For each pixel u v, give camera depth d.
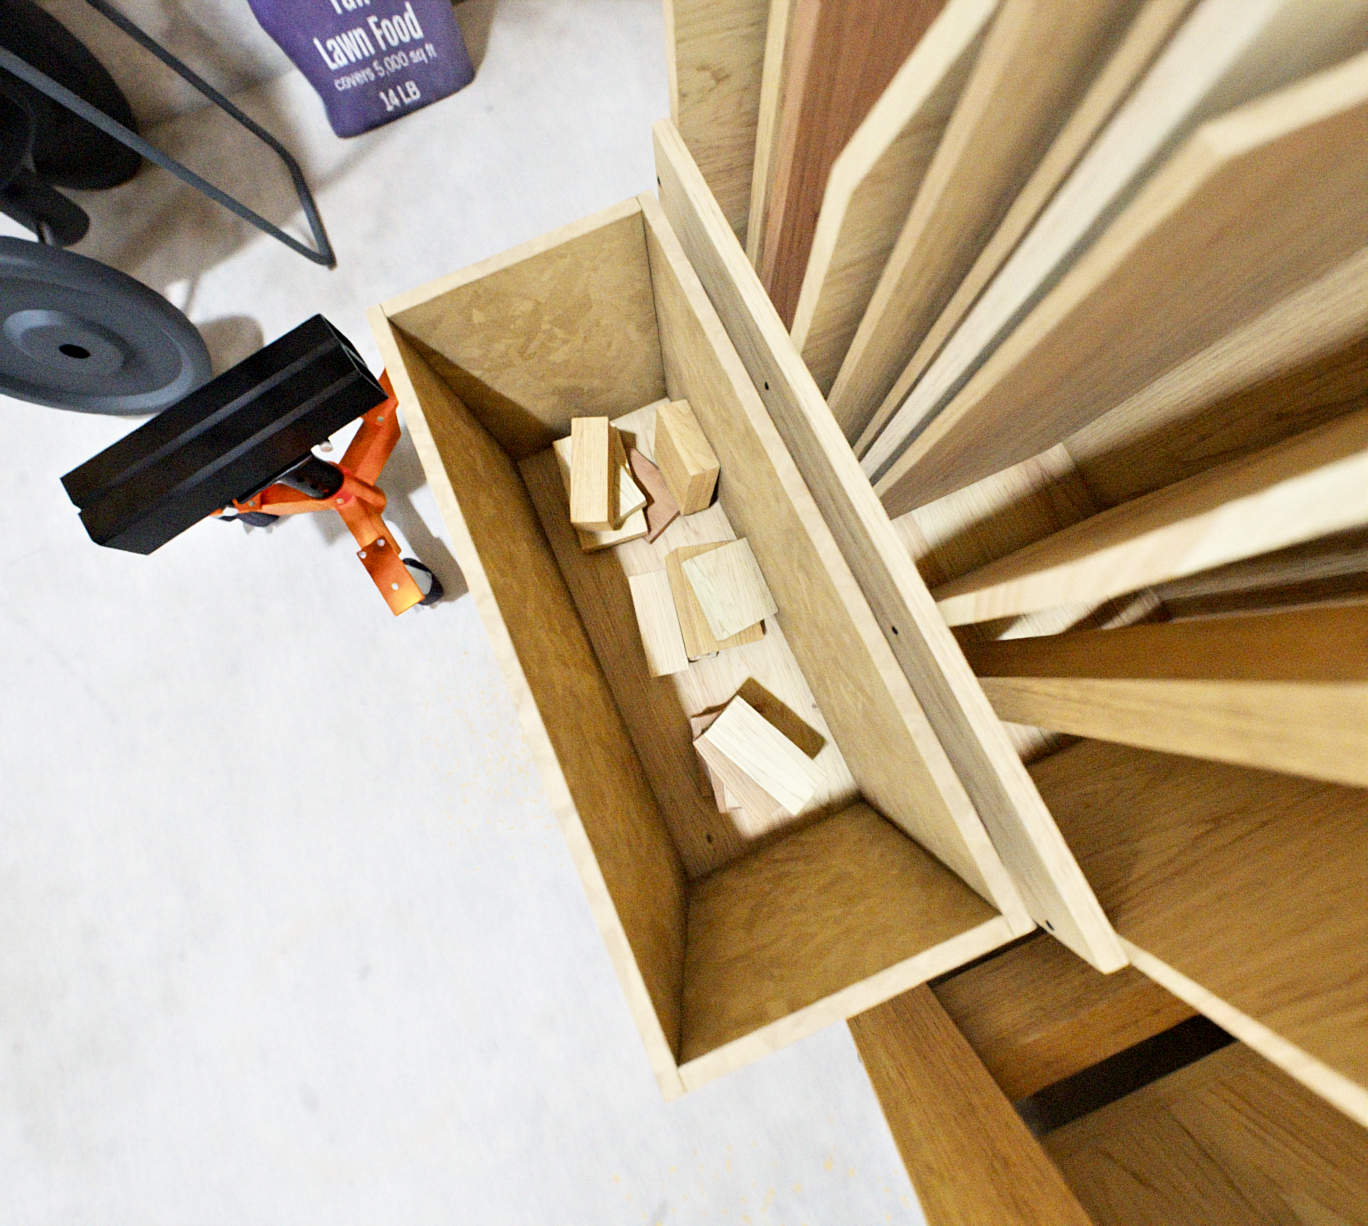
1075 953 0.432
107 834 0.614
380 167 0.754
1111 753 0.482
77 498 0.421
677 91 0.359
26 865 0.612
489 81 0.770
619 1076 0.549
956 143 0.200
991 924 0.289
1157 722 0.223
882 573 0.336
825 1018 0.285
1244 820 0.326
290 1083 0.562
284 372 0.434
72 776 0.627
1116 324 0.239
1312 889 0.260
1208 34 0.139
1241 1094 0.340
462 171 0.746
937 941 0.292
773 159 0.369
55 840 0.615
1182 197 0.150
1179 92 0.149
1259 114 0.138
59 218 0.615
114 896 0.602
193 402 0.431
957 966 0.553
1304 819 0.306
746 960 0.355
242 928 0.590
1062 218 0.195
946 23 0.190
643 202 0.375
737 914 0.424
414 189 0.745
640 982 0.292
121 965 0.589
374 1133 0.550
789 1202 0.524
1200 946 0.257
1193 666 0.213
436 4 0.672
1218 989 0.233
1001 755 0.303
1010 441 0.421
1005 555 0.572
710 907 0.458
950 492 0.571
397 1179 0.543
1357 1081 0.182
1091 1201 0.321
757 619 0.523
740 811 0.552
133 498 0.419
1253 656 0.198
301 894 0.593
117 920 0.597
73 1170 0.557
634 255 0.411
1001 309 0.238
